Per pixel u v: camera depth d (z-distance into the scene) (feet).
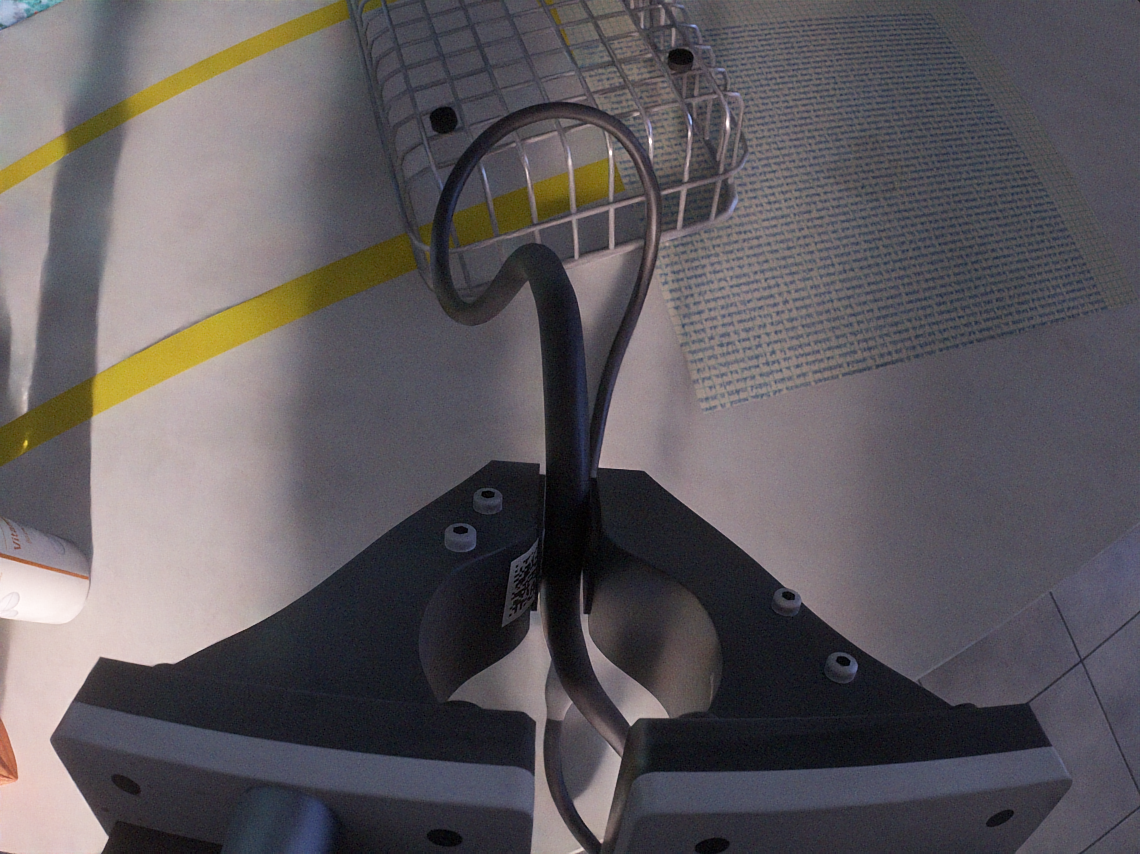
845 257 1.212
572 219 1.077
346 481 1.106
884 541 1.064
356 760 0.176
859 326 1.171
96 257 1.250
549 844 0.941
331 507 1.093
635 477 0.400
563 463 0.374
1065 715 3.340
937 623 1.023
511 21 1.039
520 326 1.180
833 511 1.080
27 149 1.358
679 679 0.325
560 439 0.374
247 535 1.081
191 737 0.172
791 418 1.126
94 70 1.425
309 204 1.265
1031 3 1.457
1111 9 1.464
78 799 0.945
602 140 1.295
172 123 1.349
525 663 1.021
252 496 1.100
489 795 0.171
